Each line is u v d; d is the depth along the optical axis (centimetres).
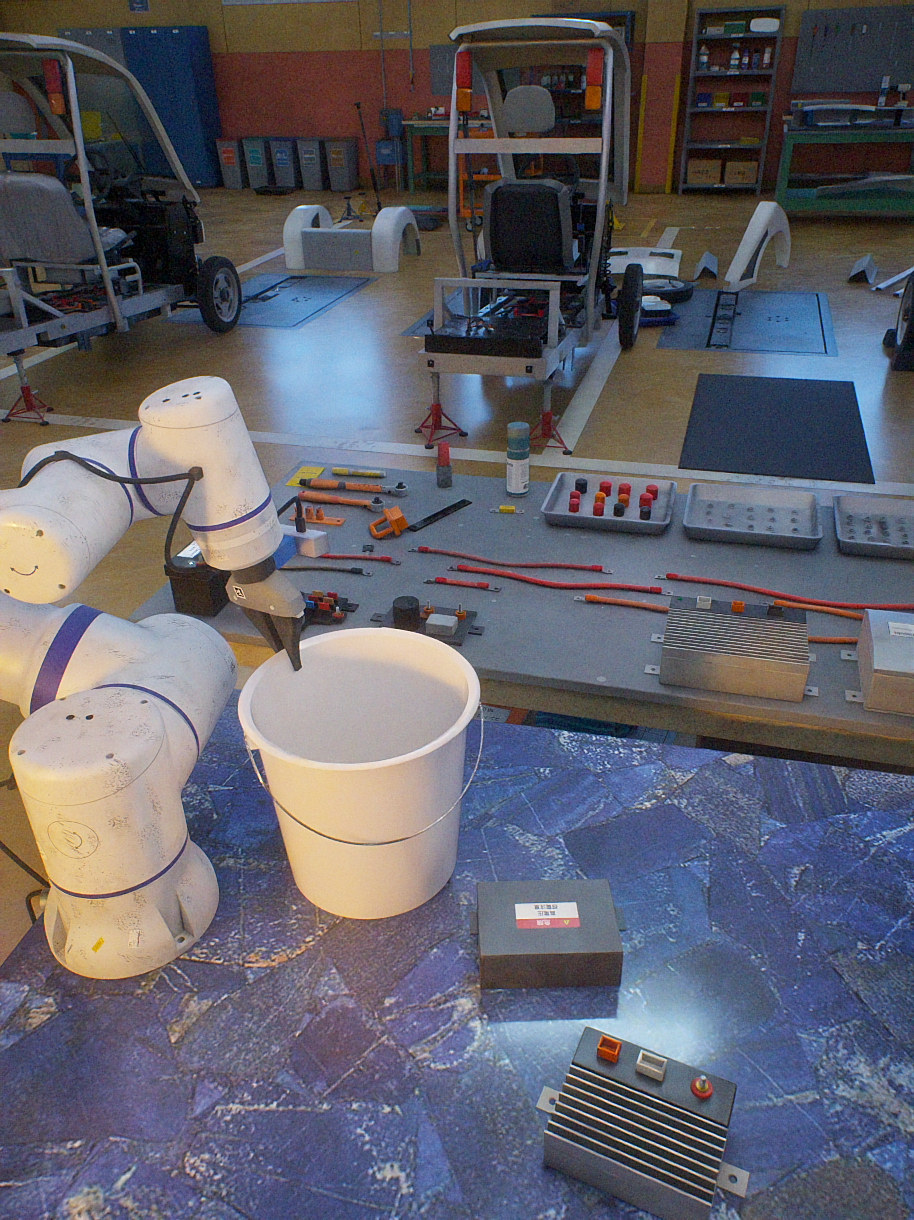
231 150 1233.7
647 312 622.1
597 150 441.1
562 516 204.1
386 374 549.7
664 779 135.9
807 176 1076.2
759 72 1035.8
